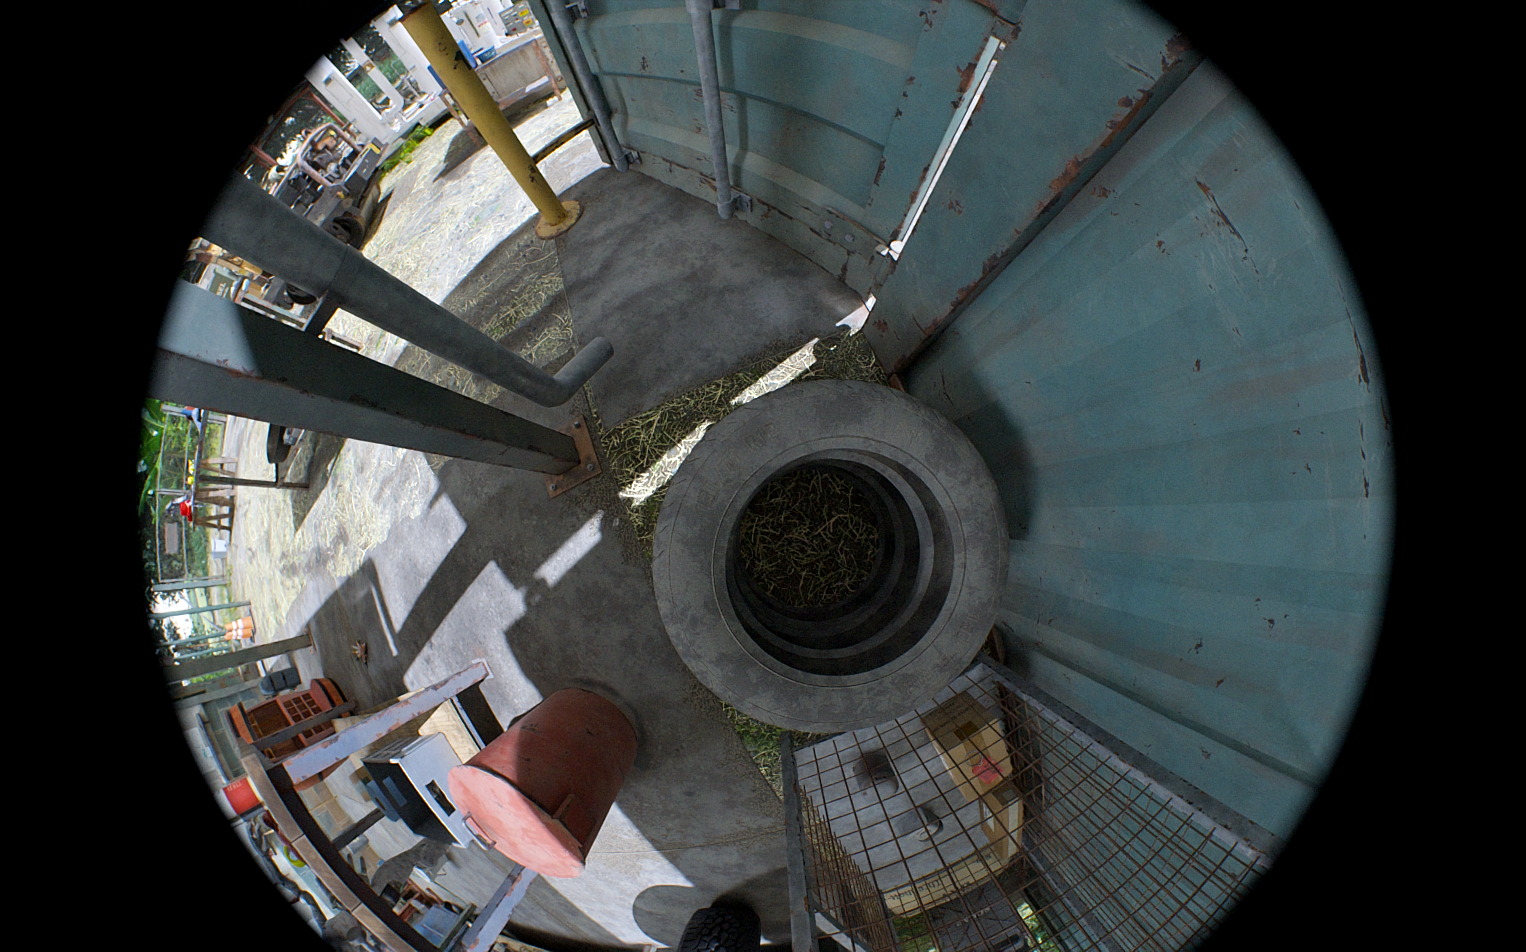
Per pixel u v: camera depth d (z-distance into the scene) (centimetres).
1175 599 25.6
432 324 29.7
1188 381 18.1
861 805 71.3
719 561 42.7
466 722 62.9
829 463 67.3
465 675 71.4
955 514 42.5
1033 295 34.2
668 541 41.5
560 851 36.9
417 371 85.8
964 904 19.5
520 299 86.4
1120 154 10.8
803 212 68.0
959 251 39.8
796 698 40.8
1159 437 24.7
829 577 83.6
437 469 83.9
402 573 82.6
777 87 35.6
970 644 40.8
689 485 41.6
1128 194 13.4
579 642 82.3
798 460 52.5
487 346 42.0
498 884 75.7
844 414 41.9
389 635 81.6
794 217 71.4
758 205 74.1
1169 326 16.7
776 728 82.1
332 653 80.4
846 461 66.7
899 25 15.3
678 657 82.3
